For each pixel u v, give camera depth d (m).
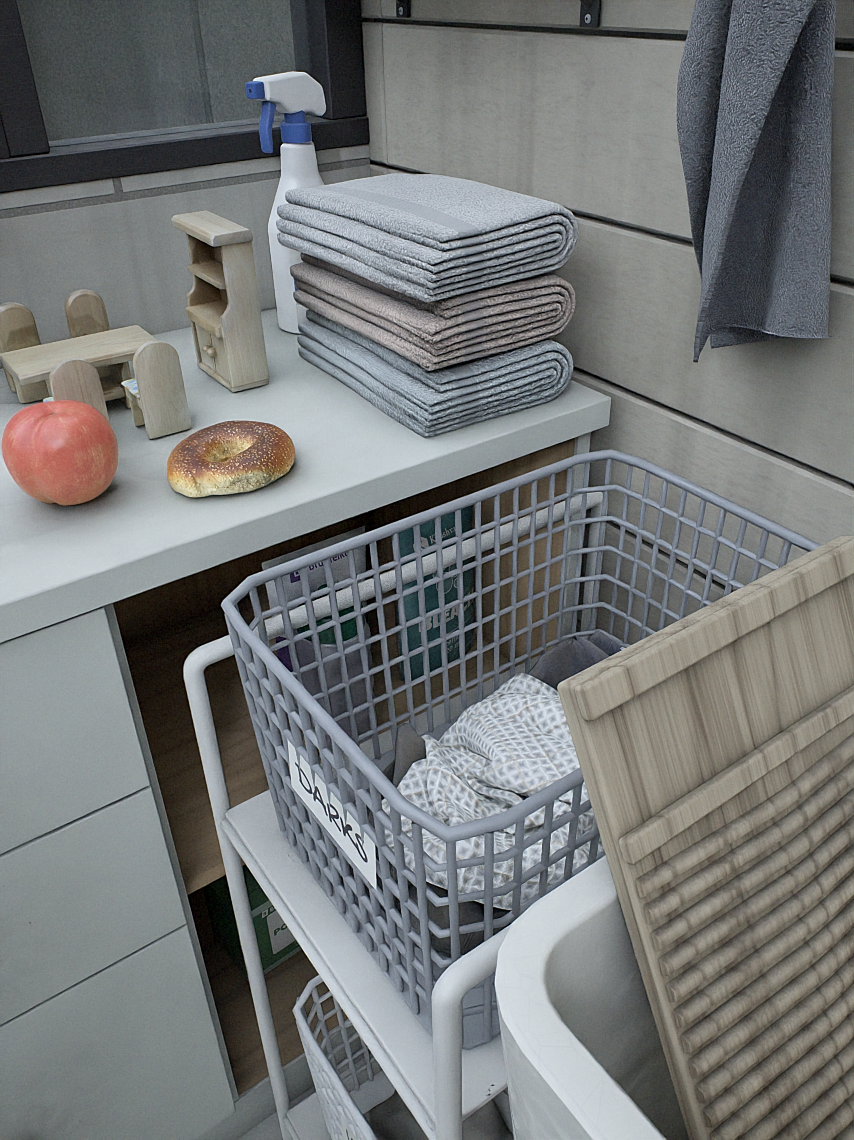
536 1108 0.383
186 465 0.729
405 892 0.546
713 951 0.438
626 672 0.405
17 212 0.933
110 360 0.836
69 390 0.763
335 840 0.632
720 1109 0.434
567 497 0.839
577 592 0.902
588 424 0.883
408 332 0.807
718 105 0.648
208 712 0.729
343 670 0.762
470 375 0.815
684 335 0.821
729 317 0.747
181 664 1.175
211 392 0.915
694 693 0.435
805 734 0.463
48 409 0.702
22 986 0.782
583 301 0.911
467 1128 0.993
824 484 0.753
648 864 0.419
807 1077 0.471
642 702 0.418
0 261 0.943
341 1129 0.947
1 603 0.617
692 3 0.708
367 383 0.879
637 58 0.765
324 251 0.862
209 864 0.912
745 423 0.798
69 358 0.757
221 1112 1.039
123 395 0.873
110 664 0.692
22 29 0.869
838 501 0.747
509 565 1.097
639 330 0.863
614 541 0.993
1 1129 0.843
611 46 0.783
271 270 1.121
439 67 0.972
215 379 0.944
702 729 0.437
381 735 0.860
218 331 0.878
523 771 0.685
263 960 1.202
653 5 0.736
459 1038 0.497
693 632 0.425
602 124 0.818
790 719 0.468
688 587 0.816
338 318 0.897
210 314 0.909
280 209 0.906
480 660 0.857
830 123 0.614
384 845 0.546
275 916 1.179
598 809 0.413
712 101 0.646
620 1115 0.346
